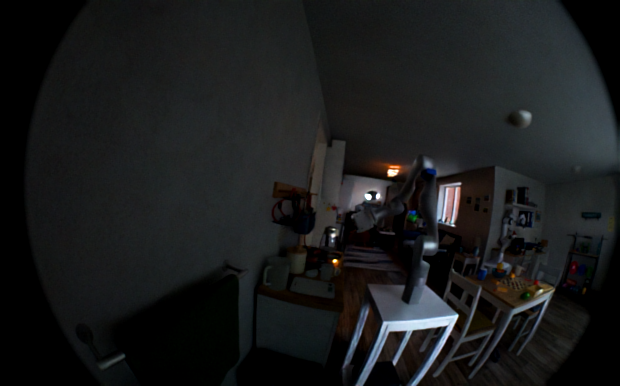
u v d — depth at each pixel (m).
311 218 1.325
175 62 0.229
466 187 3.499
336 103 1.951
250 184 0.665
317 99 1.596
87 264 0.093
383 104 1.768
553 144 1.002
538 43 0.289
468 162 2.867
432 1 0.503
